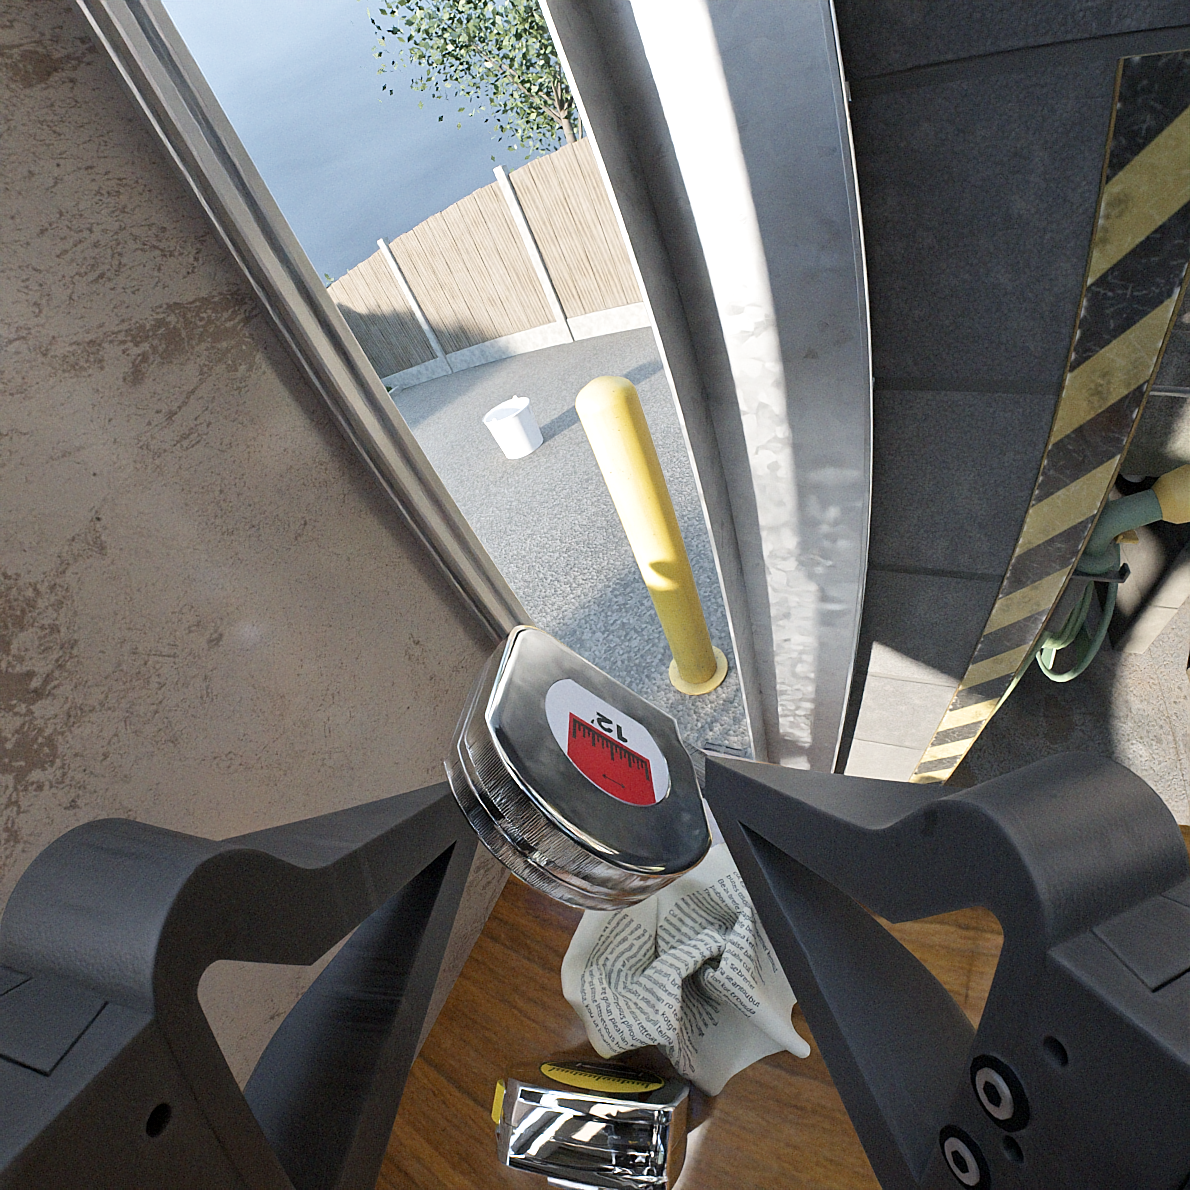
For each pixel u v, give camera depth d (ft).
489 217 12.226
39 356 0.270
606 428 2.598
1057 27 0.357
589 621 5.505
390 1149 0.599
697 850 0.259
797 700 2.362
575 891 0.221
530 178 10.819
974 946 0.585
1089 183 0.486
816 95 0.628
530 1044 0.715
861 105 0.582
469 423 12.193
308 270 0.445
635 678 4.736
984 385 0.868
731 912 0.745
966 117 0.517
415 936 0.191
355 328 18.118
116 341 0.327
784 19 0.542
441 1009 0.803
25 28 0.173
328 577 0.600
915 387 0.965
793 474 1.394
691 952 0.639
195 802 0.438
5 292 0.234
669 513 3.119
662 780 0.299
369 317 17.314
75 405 0.307
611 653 5.066
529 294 14.040
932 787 0.165
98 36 0.212
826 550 1.557
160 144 0.298
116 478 0.353
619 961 0.739
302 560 0.563
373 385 0.559
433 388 17.381
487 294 14.604
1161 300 0.531
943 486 1.111
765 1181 0.452
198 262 0.377
